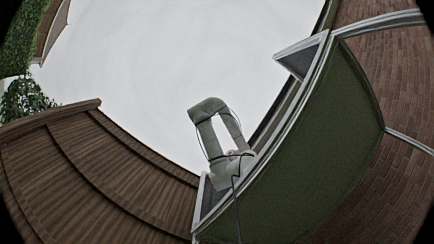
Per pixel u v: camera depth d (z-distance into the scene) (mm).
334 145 411
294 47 562
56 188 304
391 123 424
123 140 1139
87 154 717
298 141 403
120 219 531
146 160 1167
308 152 415
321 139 403
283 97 2205
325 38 315
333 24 1626
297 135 397
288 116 382
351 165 447
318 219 553
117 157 951
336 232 488
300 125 356
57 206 233
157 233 612
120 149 1058
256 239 564
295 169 431
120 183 772
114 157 932
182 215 864
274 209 487
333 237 479
